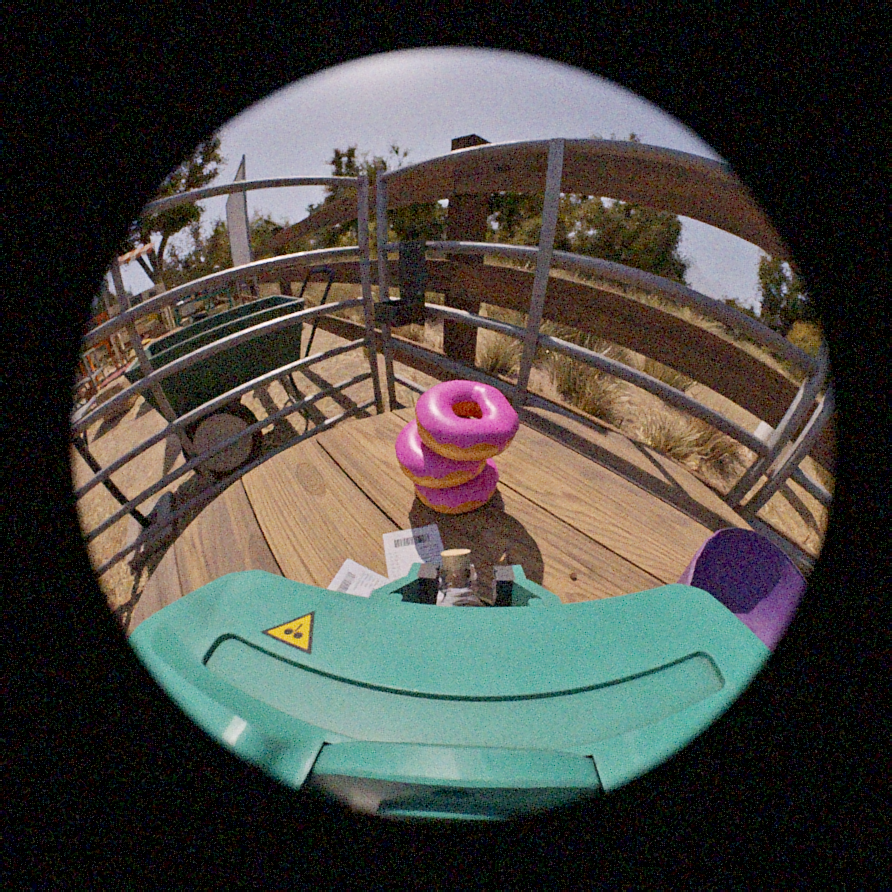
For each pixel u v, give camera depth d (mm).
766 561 140
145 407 1478
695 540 236
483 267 750
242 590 67
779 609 105
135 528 613
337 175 13835
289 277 1868
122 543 562
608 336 603
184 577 166
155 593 137
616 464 346
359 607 73
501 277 729
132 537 575
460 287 847
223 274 519
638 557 229
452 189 647
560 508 285
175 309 3285
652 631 52
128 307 322
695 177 238
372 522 262
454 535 256
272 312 894
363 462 329
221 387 893
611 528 261
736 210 215
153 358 551
